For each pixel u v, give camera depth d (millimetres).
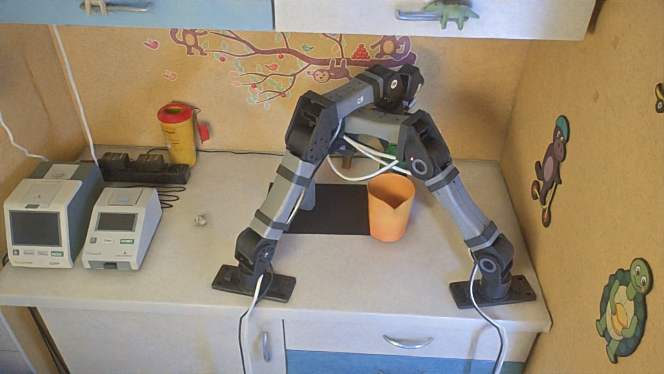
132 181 1566
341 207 1488
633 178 883
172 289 1250
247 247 1171
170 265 1310
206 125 1597
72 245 1295
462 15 961
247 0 1011
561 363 1141
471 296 1175
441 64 1488
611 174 957
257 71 1532
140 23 1052
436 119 1598
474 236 1160
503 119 1586
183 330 1310
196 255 1338
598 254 994
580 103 1100
